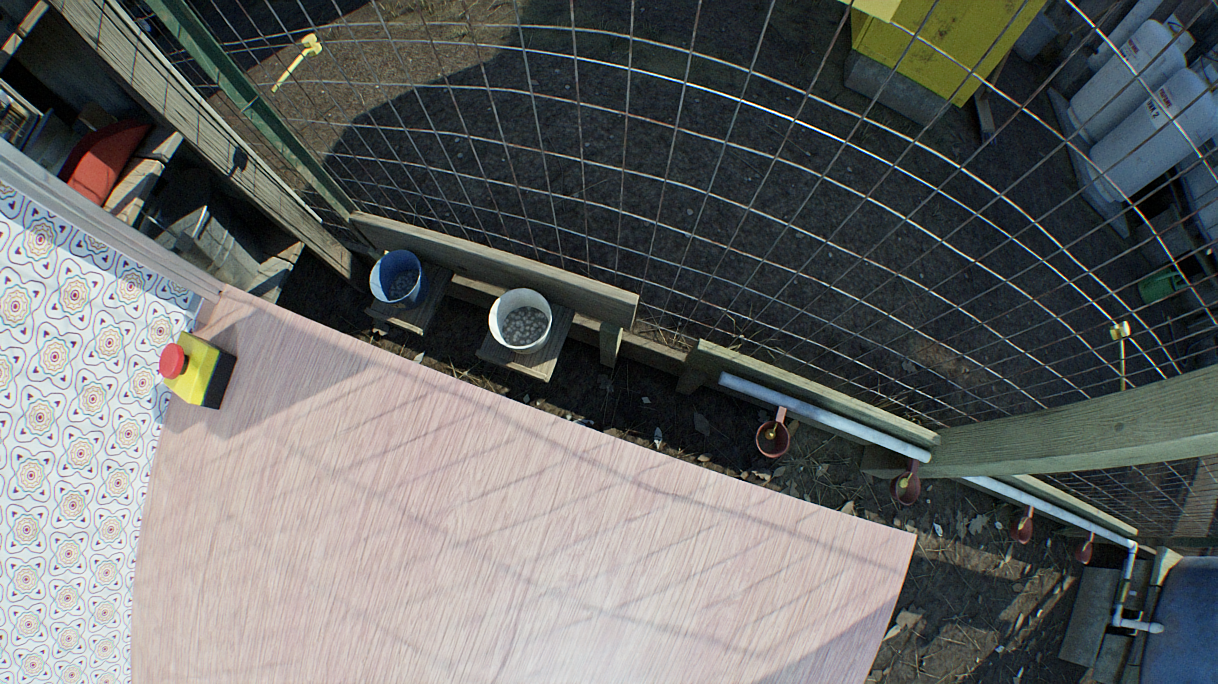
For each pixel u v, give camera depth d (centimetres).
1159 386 25.0
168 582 36.5
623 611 36.3
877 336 117.7
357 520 38.4
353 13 161.4
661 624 35.9
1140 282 117.5
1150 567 60.8
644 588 36.7
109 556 32.2
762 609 35.8
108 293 29.0
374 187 133.2
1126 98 87.9
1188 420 19.0
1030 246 124.4
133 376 35.1
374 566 37.5
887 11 18.7
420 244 82.1
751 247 124.4
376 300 89.4
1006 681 88.6
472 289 108.1
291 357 42.2
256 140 143.7
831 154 132.1
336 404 41.0
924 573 101.7
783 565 36.6
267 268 88.1
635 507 38.3
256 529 38.2
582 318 105.0
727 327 119.3
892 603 35.0
